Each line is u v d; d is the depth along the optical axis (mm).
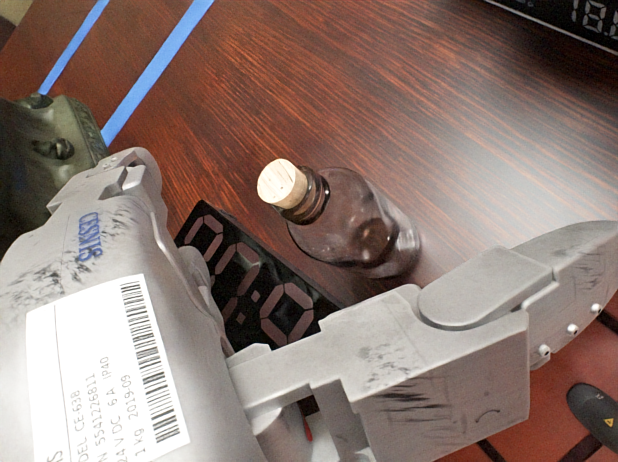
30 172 316
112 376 57
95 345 60
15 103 377
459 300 77
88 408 54
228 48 331
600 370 760
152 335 63
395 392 66
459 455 844
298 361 75
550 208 175
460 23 223
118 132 390
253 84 302
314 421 88
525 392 76
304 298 204
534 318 78
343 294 216
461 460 840
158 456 50
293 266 230
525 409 78
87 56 477
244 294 224
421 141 216
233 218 267
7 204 270
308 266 233
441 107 215
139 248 78
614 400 734
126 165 149
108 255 74
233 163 290
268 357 78
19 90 570
